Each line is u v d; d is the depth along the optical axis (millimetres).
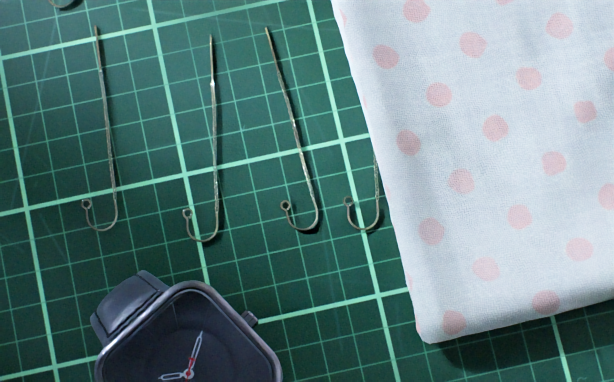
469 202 416
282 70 431
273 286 416
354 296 415
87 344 412
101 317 378
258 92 430
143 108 429
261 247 419
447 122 422
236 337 362
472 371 410
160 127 427
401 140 417
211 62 431
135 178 424
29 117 428
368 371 410
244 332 360
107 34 434
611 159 419
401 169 414
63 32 434
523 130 422
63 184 423
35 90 430
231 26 435
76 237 420
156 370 361
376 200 420
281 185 423
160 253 418
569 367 410
